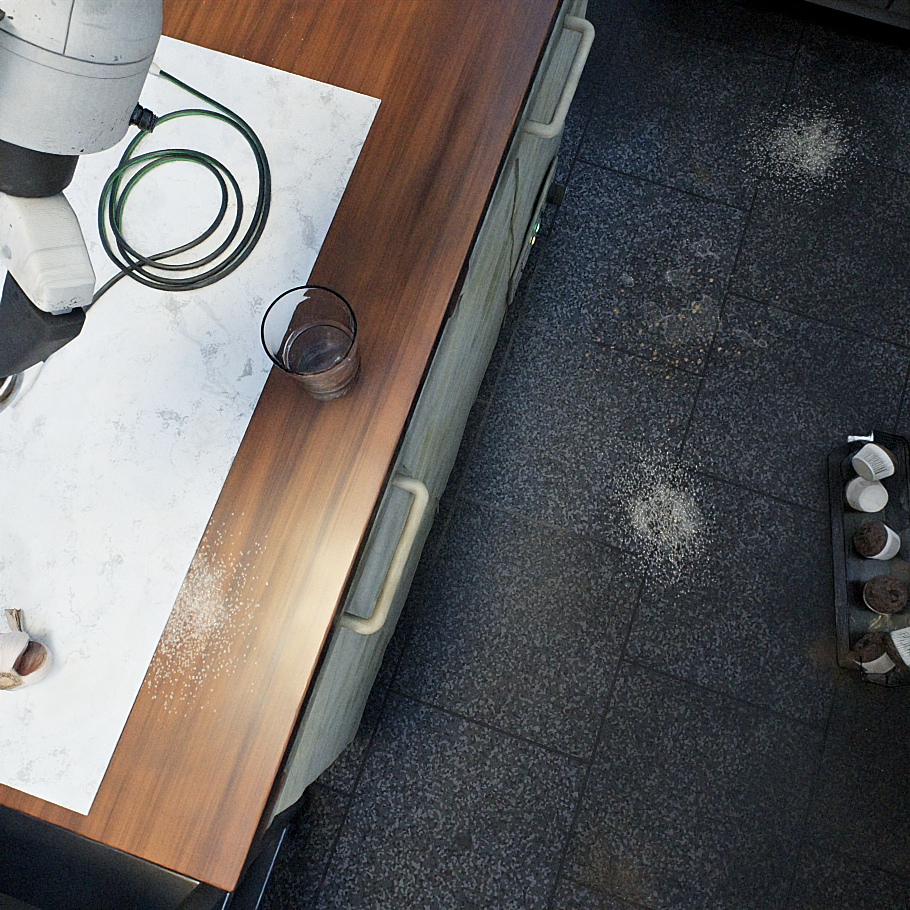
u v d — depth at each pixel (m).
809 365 1.589
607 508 1.525
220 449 0.700
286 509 0.690
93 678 0.656
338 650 0.815
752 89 1.734
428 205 0.756
